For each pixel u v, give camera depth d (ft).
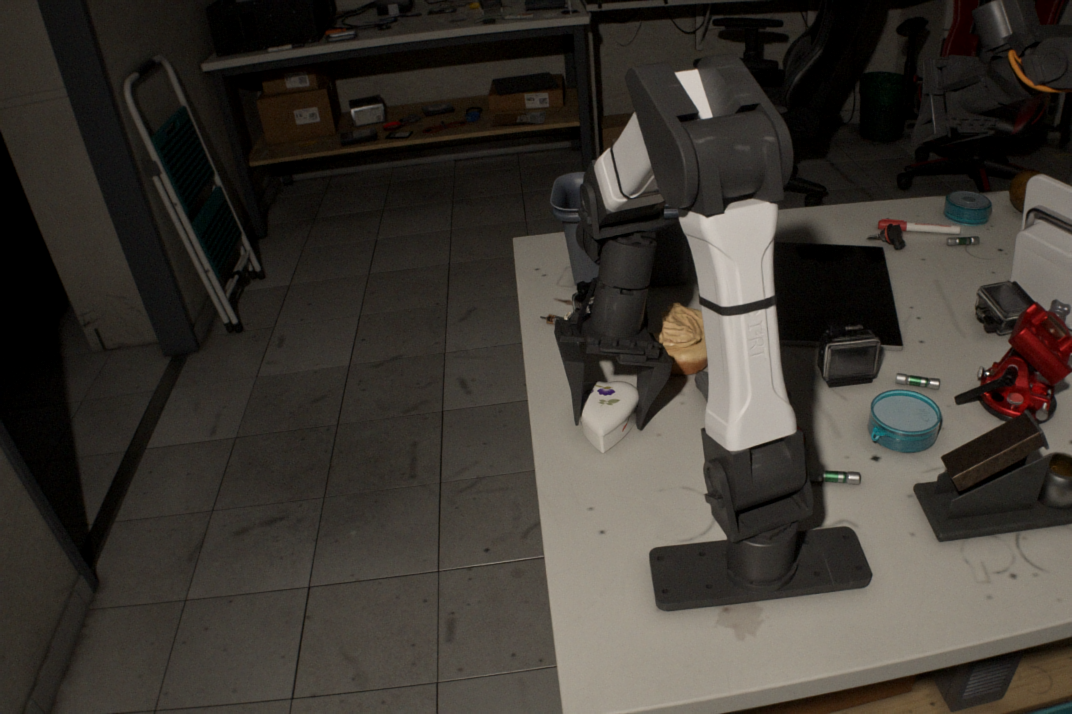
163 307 8.229
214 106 9.828
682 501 2.827
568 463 3.005
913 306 3.798
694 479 2.914
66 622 5.376
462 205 11.367
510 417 7.500
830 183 11.548
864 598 2.455
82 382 8.211
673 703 2.195
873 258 4.130
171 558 6.151
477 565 6.080
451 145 12.728
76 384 8.185
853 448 3.013
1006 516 2.633
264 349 8.584
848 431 3.092
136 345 8.775
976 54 10.814
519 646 5.475
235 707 5.065
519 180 12.007
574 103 11.701
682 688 2.230
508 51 12.046
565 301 3.935
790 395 3.230
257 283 9.811
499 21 9.888
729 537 2.311
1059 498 2.613
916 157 12.096
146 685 5.179
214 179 9.059
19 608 4.891
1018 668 4.464
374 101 11.398
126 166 7.321
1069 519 2.613
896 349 3.502
